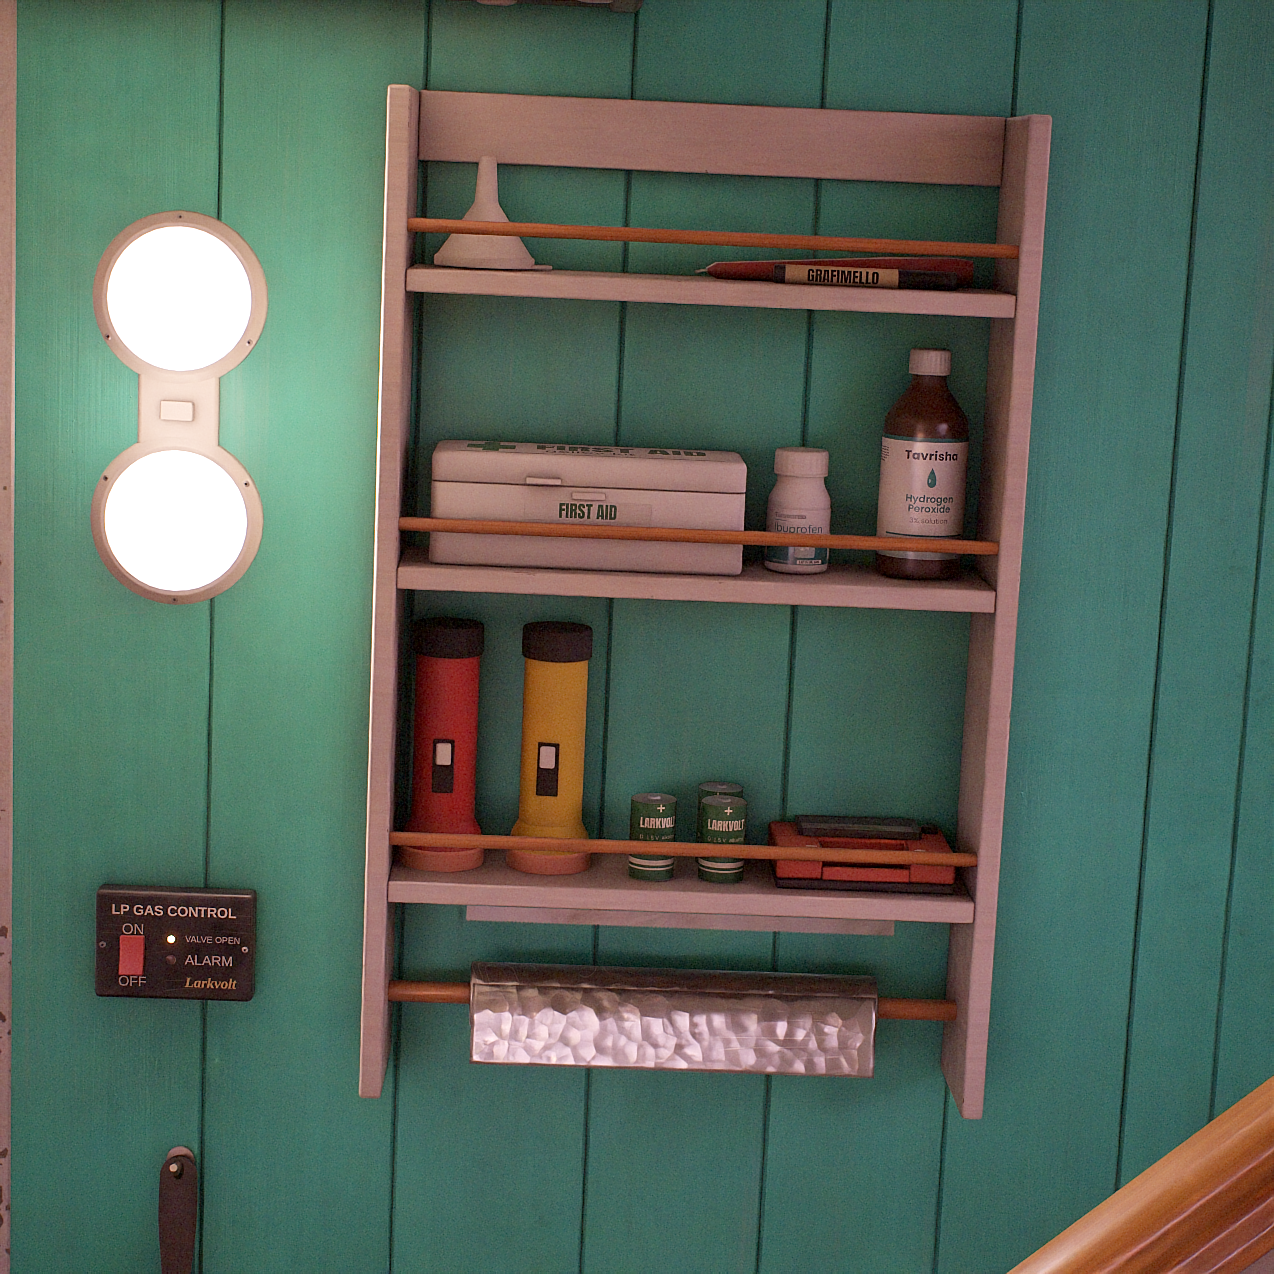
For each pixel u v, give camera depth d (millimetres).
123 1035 2051
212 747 2015
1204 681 2025
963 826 2002
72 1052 2052
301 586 1995
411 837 1918
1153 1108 2082
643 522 1896
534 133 1928
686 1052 1969
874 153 1936
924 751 2029
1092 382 1984
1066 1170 2089
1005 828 2041
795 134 1933
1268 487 2001
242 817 2025
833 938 2052
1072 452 1993
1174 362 1983
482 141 1928
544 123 1927
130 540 1951
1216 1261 1253
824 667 2016
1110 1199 1279
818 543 1889
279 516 1986
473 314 1964
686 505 1895
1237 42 1944
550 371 1972
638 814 1947
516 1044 1965
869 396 1981
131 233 1935
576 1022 1968
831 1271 2099
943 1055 2056
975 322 1974
